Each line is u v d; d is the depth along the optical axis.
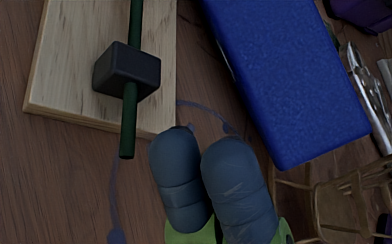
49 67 0.130
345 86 0.187
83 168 0.138
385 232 0.289
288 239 0.072
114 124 0.142
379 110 0.360
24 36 0.139
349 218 0.204
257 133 0.227
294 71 0.189
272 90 0.189
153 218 0.153
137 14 0.145
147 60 0.136
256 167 0.069
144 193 0.154
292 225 0.221
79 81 0.137
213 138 0.197
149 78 0.134
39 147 0.129
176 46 0.200
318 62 0.188
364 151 0.341
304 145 0.189
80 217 0.131
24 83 0.133
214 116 0.203
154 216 0.154
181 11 0.214
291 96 0.189
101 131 0.149
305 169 0.245
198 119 0.193
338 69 0.188
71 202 0.131
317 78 0.188
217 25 0.192
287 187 0.231
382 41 0.508
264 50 0.189
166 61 0.174
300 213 0.232
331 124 0.188
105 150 0.148
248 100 0.194
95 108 0.138
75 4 0.147
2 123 0.123
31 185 0.123
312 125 0.188
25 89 0.133
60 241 0.124
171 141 0.077
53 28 0.136
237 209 0.068
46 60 0.130
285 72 0.189
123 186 0.148
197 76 0.205
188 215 0.079
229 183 0.067
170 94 0.168
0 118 0.123
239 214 0.068
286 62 0.189
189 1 0.223
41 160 0.128
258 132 0.215
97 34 0.150
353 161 0.316
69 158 0.136
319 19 0.188
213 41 0.227
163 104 0.163
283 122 0.189
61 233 0.125
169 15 0.187
